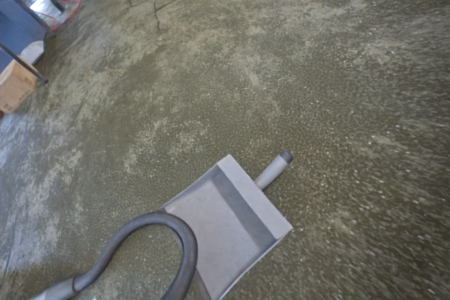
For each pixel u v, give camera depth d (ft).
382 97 1.241
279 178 1.326
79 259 1.788
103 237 1.819
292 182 1.257
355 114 1.255
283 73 1.773
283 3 2.205
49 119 3.731
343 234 1.023
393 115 1.175
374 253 0.972
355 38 1.525
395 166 1.070
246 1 2.601
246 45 2.216
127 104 2.774
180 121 2.171
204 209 1.513
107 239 1.785
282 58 1.858
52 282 1.795
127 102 2.796
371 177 1.078
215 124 1.925
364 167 1.107
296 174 1.270
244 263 1.145
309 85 1.554
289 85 1.675
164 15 3.528
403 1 1.527
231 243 1.247
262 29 2.198
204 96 2.177
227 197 1.471
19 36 6.495
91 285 1.579
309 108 1.460
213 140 1.845
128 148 2.345
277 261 1.081
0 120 5.482
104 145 2.579
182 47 2.806
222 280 1.156
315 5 1.922
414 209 0.992
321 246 1.034
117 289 1.454
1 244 2.539
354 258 0.983
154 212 1.640
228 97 2.004
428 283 0.917
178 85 2.469
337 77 1.442
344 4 1.745
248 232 1.231
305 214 1.122
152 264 1.438
